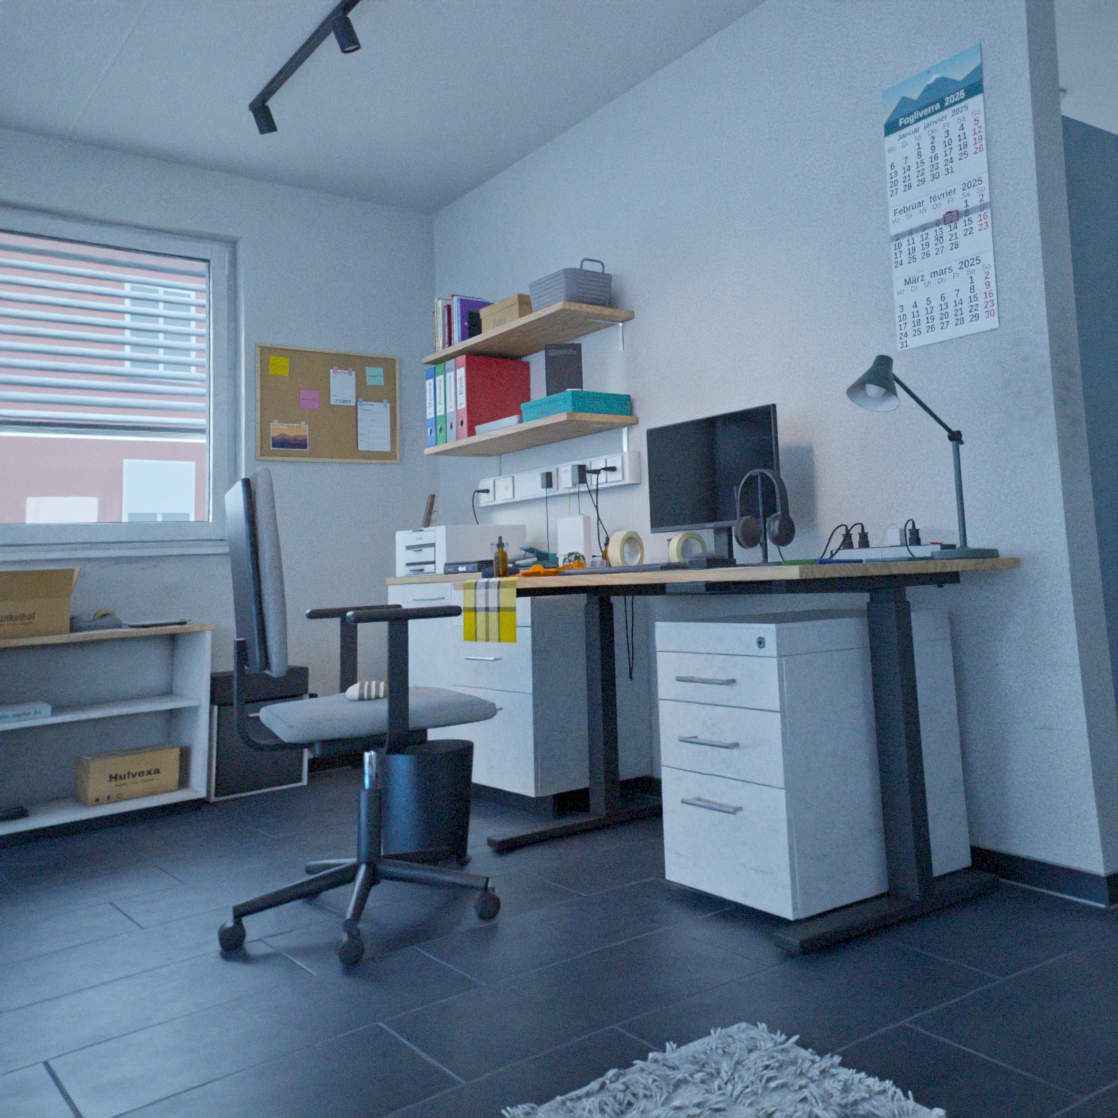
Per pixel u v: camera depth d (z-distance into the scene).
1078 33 3.579
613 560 2.862
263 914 2.531
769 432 2.885
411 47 3.450
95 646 3.942
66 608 3.634
